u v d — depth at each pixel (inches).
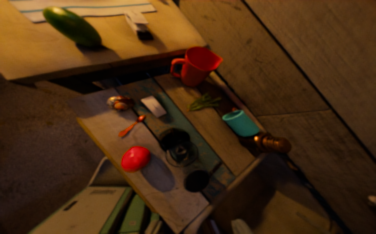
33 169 27.06
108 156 12.14
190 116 13.43
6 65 6.77
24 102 29.79
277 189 23.23
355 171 10.41
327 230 15.70
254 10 8.56
